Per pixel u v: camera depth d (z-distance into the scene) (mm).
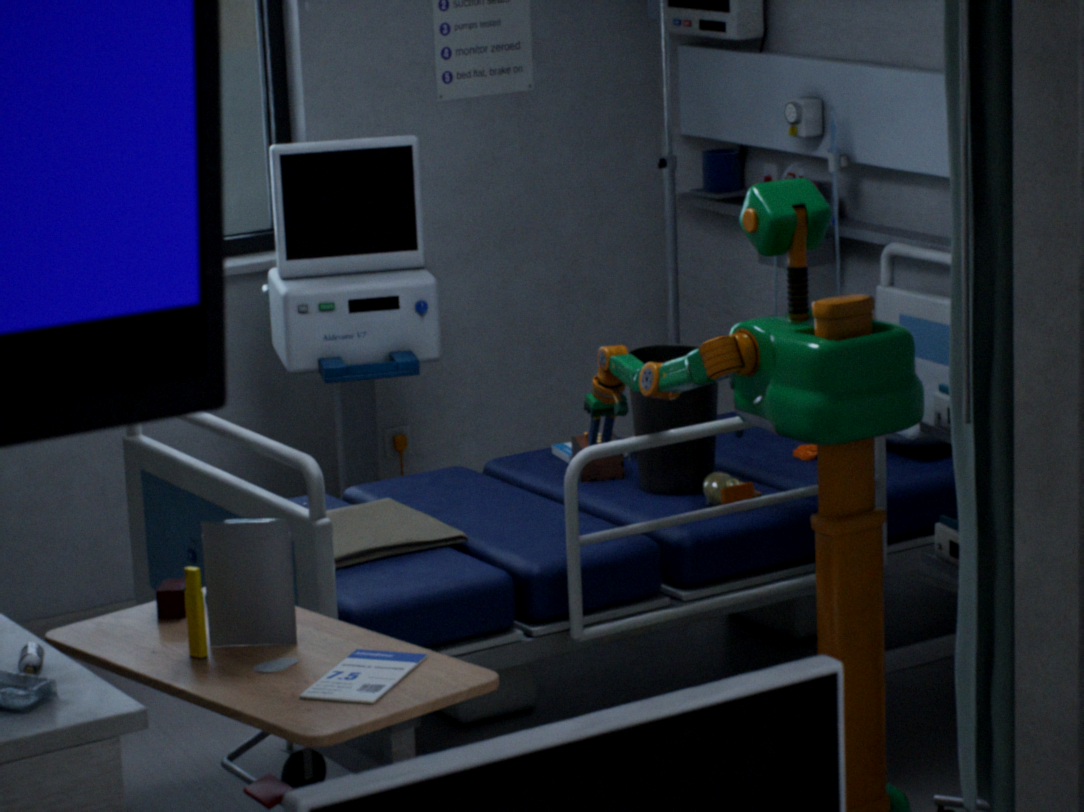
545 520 6052
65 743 4246
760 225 5476
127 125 1482
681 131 8052
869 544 5504
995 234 4531
